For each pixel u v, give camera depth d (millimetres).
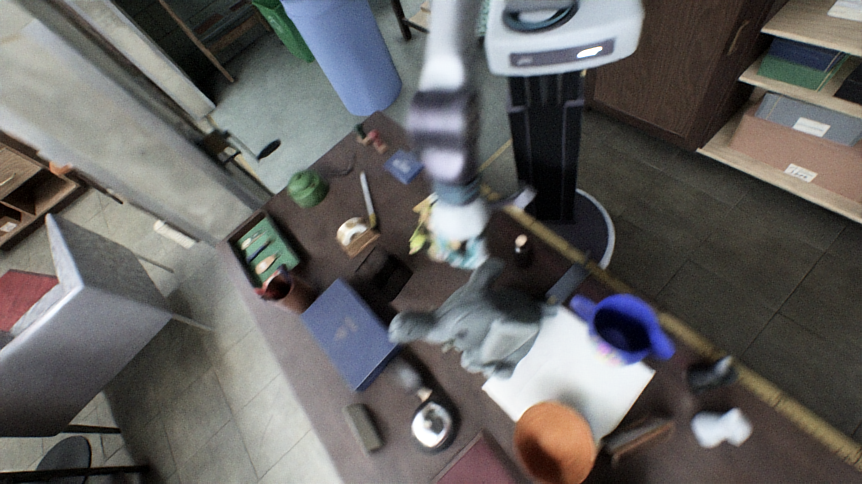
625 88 1761
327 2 1991
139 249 2623
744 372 601
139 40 2718
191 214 1081
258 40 3711
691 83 1497
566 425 620
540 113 1063
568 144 1157
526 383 682
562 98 1011
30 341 1436
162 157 949
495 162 2120
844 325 1322
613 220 1754
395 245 915
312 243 993
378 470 680
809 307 1376
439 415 661
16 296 2743
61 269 1586
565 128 1099
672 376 626
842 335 1310
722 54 1325
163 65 2891
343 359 758
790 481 527
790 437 549
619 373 649
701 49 1376
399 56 2897
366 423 716
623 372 648
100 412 2030
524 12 710
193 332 2123
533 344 676
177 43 3349
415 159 1016
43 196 3171
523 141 1174
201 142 1092
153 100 1047
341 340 780
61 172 2630
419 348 771
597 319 675
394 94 2619
